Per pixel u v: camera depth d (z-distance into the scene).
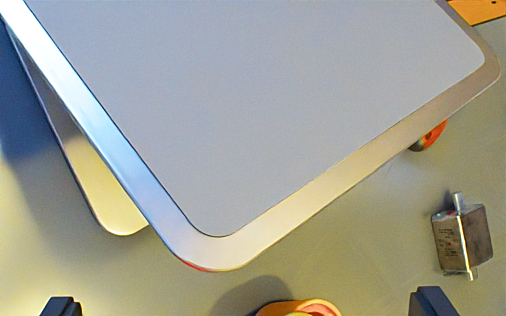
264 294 0.393
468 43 0.327
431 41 0.315
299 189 0.233
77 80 0.225
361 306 0.445
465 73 0.310
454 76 0.305
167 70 0.241
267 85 0.256
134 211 0.338
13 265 0.300
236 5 0.276
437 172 0.517
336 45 0.285
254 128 0.240
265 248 0.214
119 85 0.229
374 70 0.285
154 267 0.348
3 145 0.303
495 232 0.564
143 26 0.250
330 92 0.266
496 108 0.587
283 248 0.406
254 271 0.390
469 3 0.515
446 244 0.496
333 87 0.269
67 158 0.319
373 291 0.454
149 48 0.244
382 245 0.465
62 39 0.231
